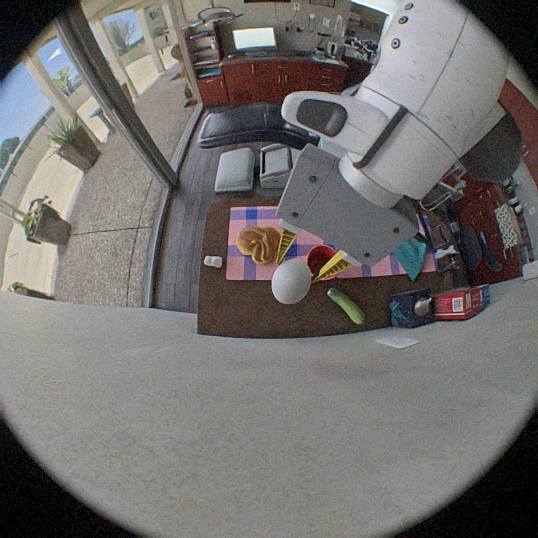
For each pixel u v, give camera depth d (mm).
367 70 1551
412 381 143
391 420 88
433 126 52
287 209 183
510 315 133
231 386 204
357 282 591
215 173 1791
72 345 171
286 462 66
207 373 241
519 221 596
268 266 615
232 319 570
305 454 73
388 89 57
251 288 598
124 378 154
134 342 326
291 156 1569
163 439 73
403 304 477
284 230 231
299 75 1503
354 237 170
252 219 667
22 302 192
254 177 1754
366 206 139
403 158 76
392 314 536
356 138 87
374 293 576
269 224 659
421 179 79
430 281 572
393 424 81
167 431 85
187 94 2327
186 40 1031
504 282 656
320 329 551
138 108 2573
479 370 77
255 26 1068
